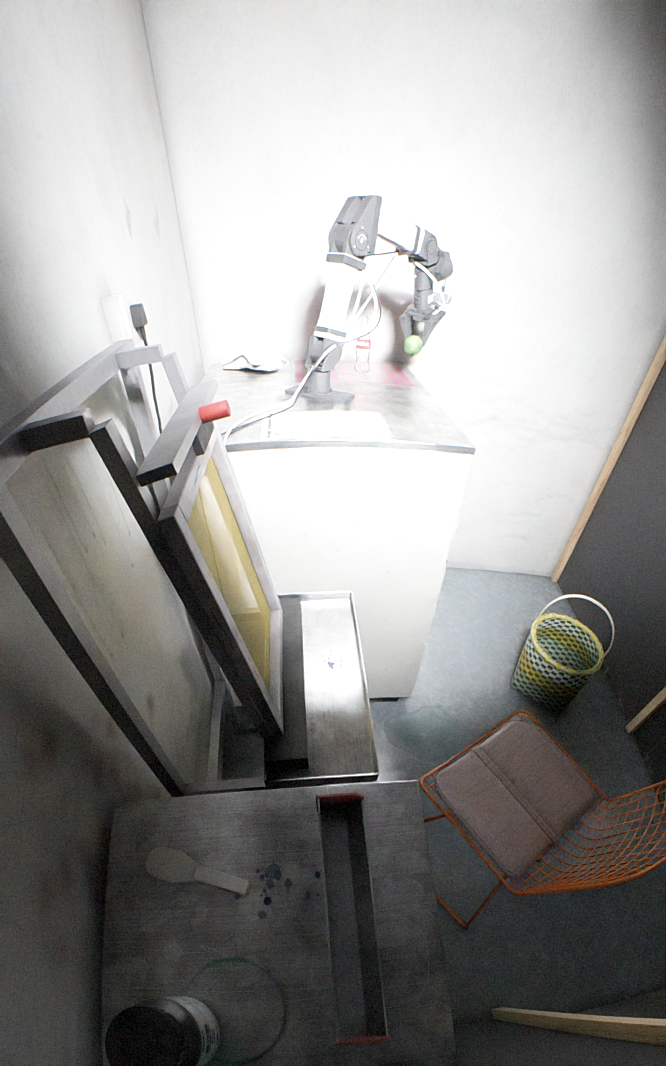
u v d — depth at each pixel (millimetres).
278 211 643
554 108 421
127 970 535
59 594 380
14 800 401
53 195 248
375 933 539
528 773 1062
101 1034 528
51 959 443
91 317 397
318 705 947
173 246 627
